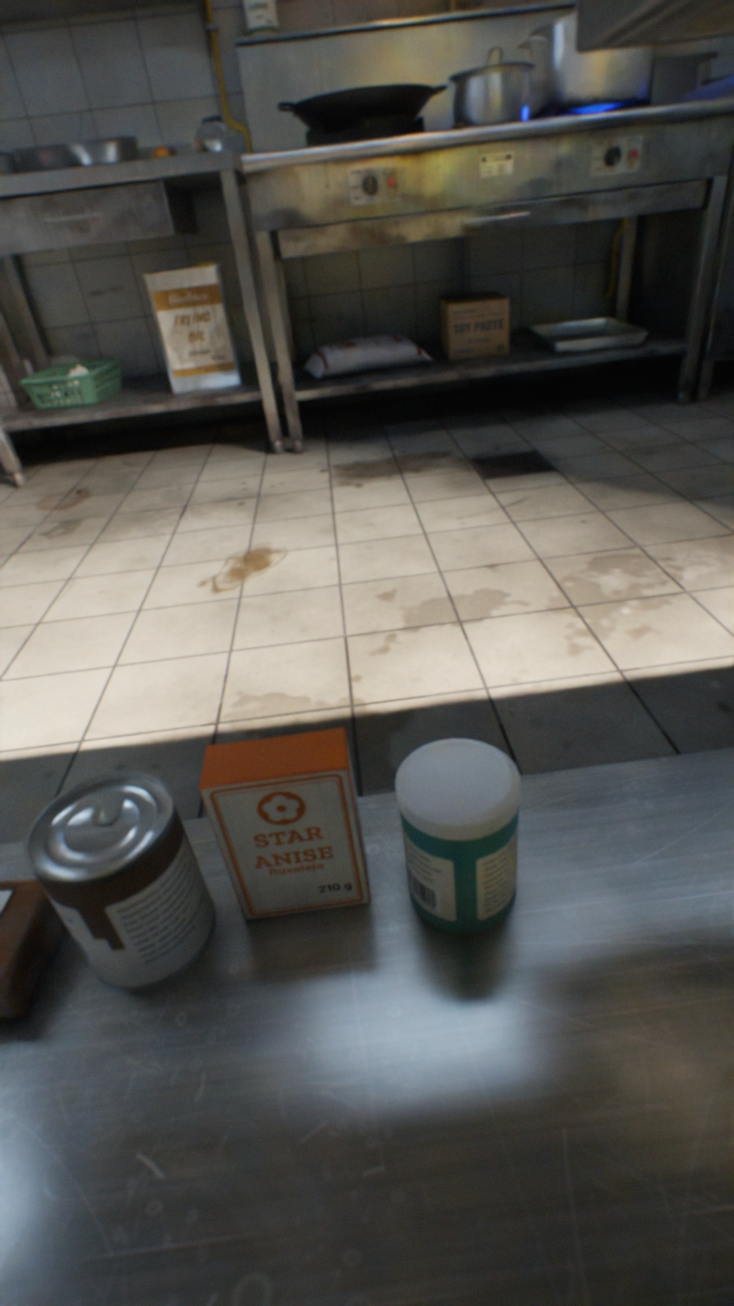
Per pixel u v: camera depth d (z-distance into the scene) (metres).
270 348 2.463
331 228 1.782
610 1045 0.361
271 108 2.065
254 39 1.958
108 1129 0.351
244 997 0.405
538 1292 0.282
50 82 2.042
